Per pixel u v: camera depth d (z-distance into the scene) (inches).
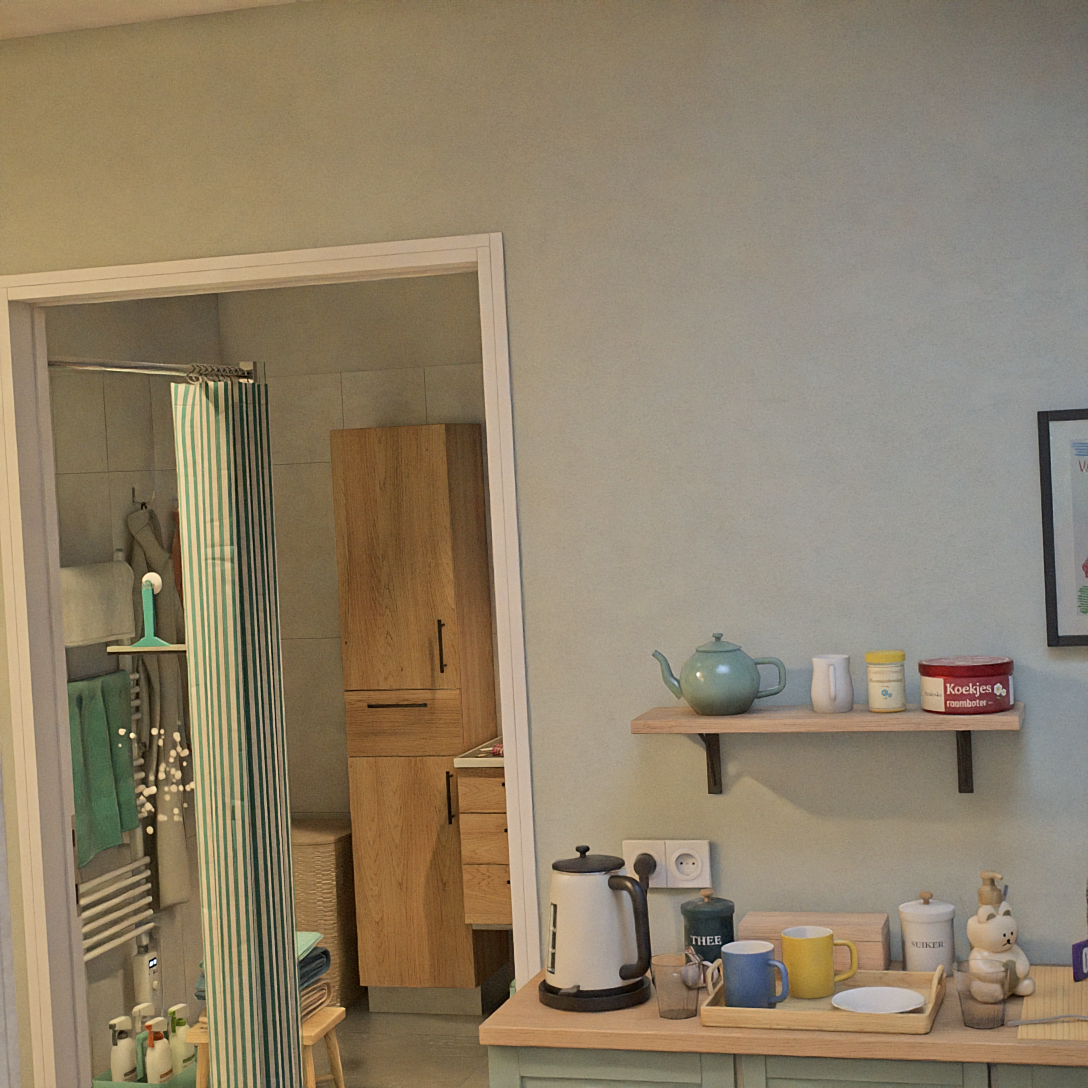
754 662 127.79
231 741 185.64
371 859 250.20
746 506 131.14
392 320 261.00
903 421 127.94
